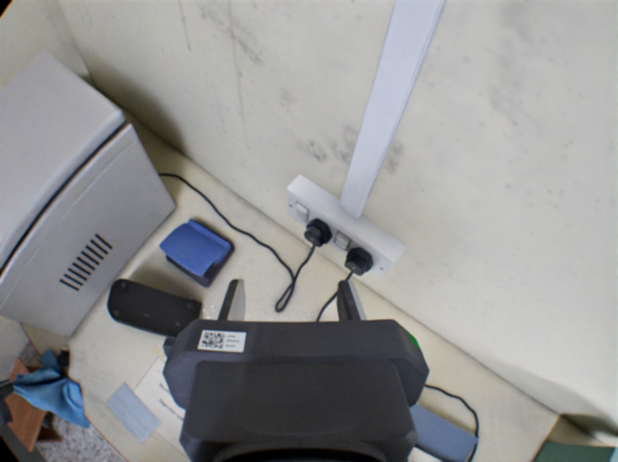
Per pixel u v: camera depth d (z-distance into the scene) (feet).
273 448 0.281
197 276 2.109
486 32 0.593
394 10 0.652
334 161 1.385
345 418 0.341
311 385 0.388
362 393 0.378
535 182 0.814
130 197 1.797
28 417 2.618
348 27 0.818
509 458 1.752
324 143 1.330
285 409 0.351
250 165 1.927
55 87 1.415
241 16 1.000
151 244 2.216
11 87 1.428
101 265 1.853
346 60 0.924
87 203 1.485
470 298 1.526
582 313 1.025
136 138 1.577
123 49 1.744
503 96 0.695
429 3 0.585
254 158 1.823
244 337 0.449
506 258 1.138
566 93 0.563
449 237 1.282
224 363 0.411
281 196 1.993
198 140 2.134
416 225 1.368
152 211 2.078
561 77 0.544
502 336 1.598
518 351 1.604
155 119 2.368
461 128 0.862
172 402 1.801
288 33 0.959
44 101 1.368
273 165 1.749
